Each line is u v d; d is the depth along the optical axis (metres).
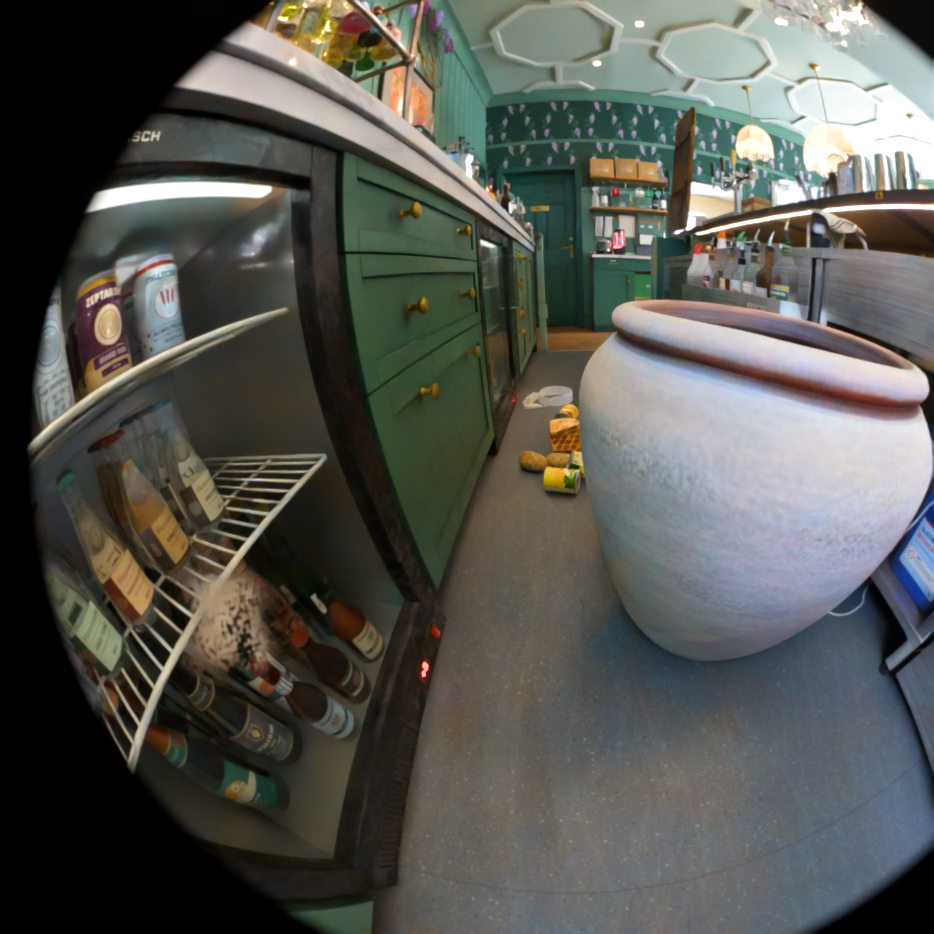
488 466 1.203
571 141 2.677
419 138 0.340
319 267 0.258
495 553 0.832
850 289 0.513
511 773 0.363
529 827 0.274
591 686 0.518
